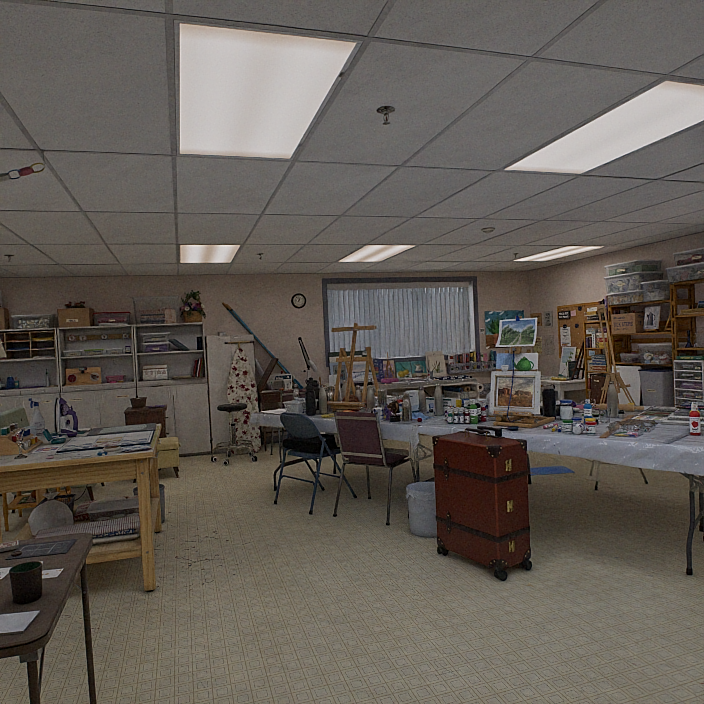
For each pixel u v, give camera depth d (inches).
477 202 159.07
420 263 285.93
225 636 101.68
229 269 273.00
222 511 179.65
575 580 117.29
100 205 141.93
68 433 147.07
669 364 234.39
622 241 244.82
